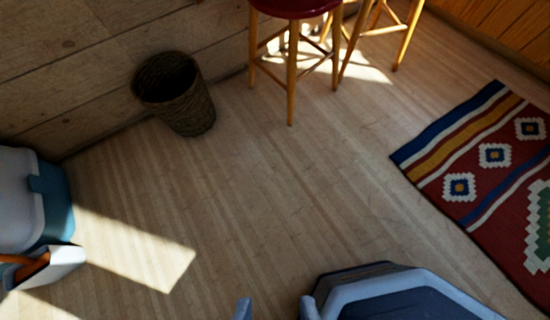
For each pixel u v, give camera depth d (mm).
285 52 1078
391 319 399
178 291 661
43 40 576
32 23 541
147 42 721
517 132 815
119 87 791
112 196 805
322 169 803
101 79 733
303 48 1082
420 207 725
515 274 624
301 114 913
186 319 630
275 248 697
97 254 721
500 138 809
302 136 867
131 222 760
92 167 863
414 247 675
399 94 928
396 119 876
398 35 1082
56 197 744
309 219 729
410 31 811
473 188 737
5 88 611
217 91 995
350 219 721
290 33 573
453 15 1068
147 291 666
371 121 879
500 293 613
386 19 1139
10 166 651
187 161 849
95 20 603
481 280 628
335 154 825
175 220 754
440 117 868
